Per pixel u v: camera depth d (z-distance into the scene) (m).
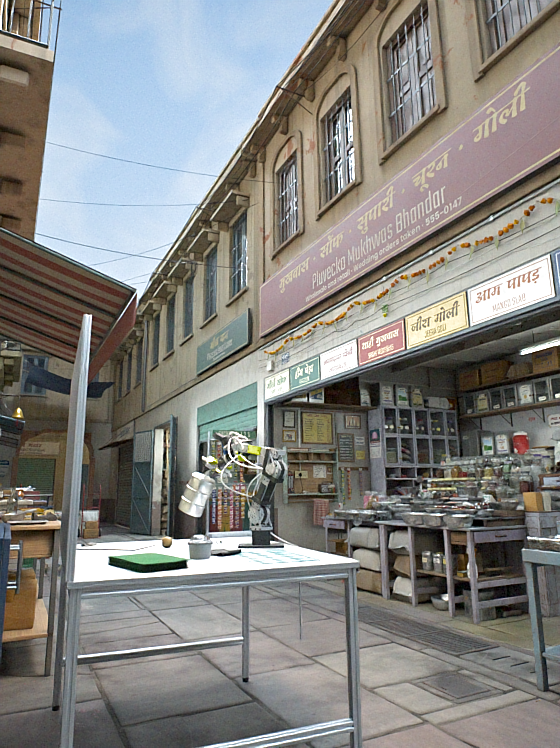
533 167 3.403
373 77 5.287
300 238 6.499
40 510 4.376
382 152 5.038
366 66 5.486
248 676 2.775
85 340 1.683
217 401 8.673
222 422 8.519
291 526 6.886
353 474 7.470
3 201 4.862
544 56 3.395
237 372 7.986
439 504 5.171
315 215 6.131
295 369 6.300
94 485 17.076
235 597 4.964
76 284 3.528
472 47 4.077
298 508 6.982
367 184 5.283
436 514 4.472
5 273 3.714
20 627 2.978
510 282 3.602
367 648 3.334
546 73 3.371
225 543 2.599
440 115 4.395
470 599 4.077
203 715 2.361
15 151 3.926
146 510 12.042
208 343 9.087
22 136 3.926
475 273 3.905
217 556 2.097
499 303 3.671
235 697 2.559
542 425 7.208
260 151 7.702
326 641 3.494
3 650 3.346
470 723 2.242
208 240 9.221
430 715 2.332
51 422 16.863
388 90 5.187
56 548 3.003
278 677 2.829
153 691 2.647
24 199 4.835
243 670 2.774
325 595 5.005
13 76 3.263
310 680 2.779
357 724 1.794
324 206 5.928
